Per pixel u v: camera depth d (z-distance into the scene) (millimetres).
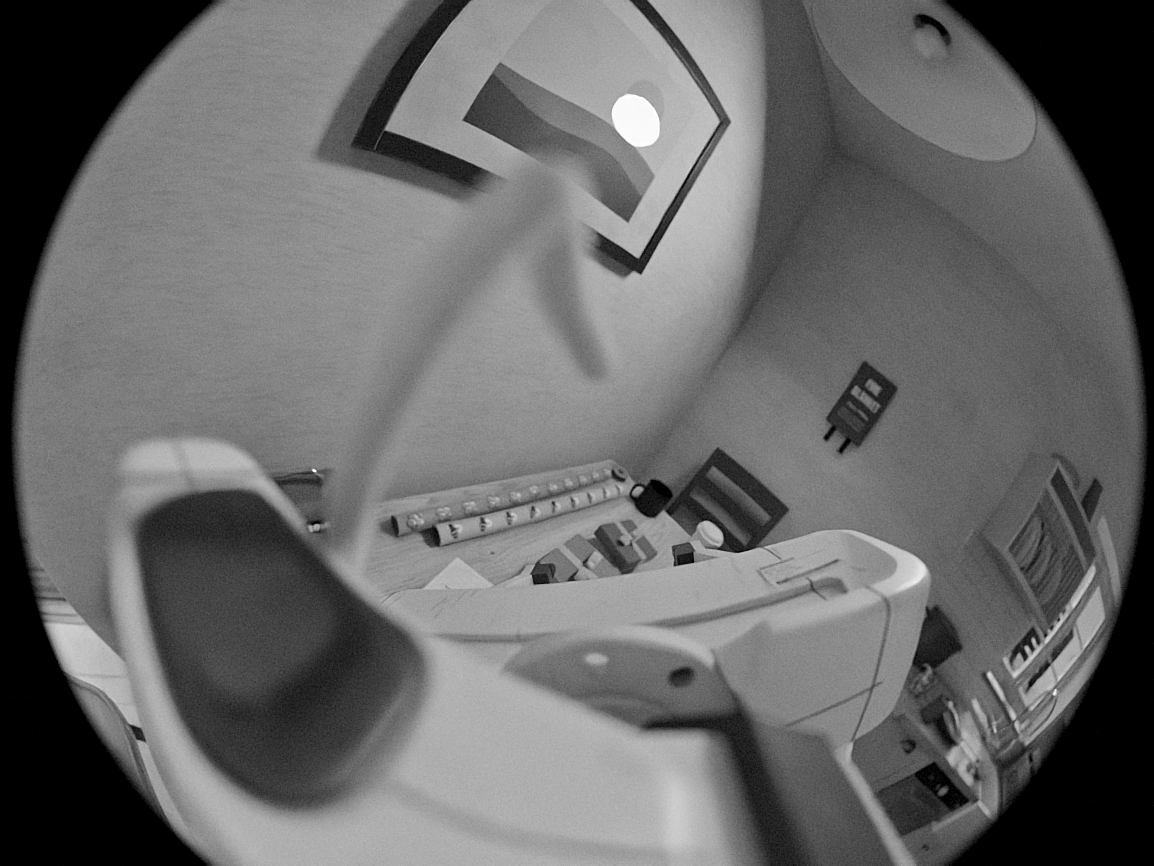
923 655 674
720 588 97
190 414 274
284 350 354
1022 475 540
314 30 94
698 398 1542
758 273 1159
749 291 1208
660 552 937
